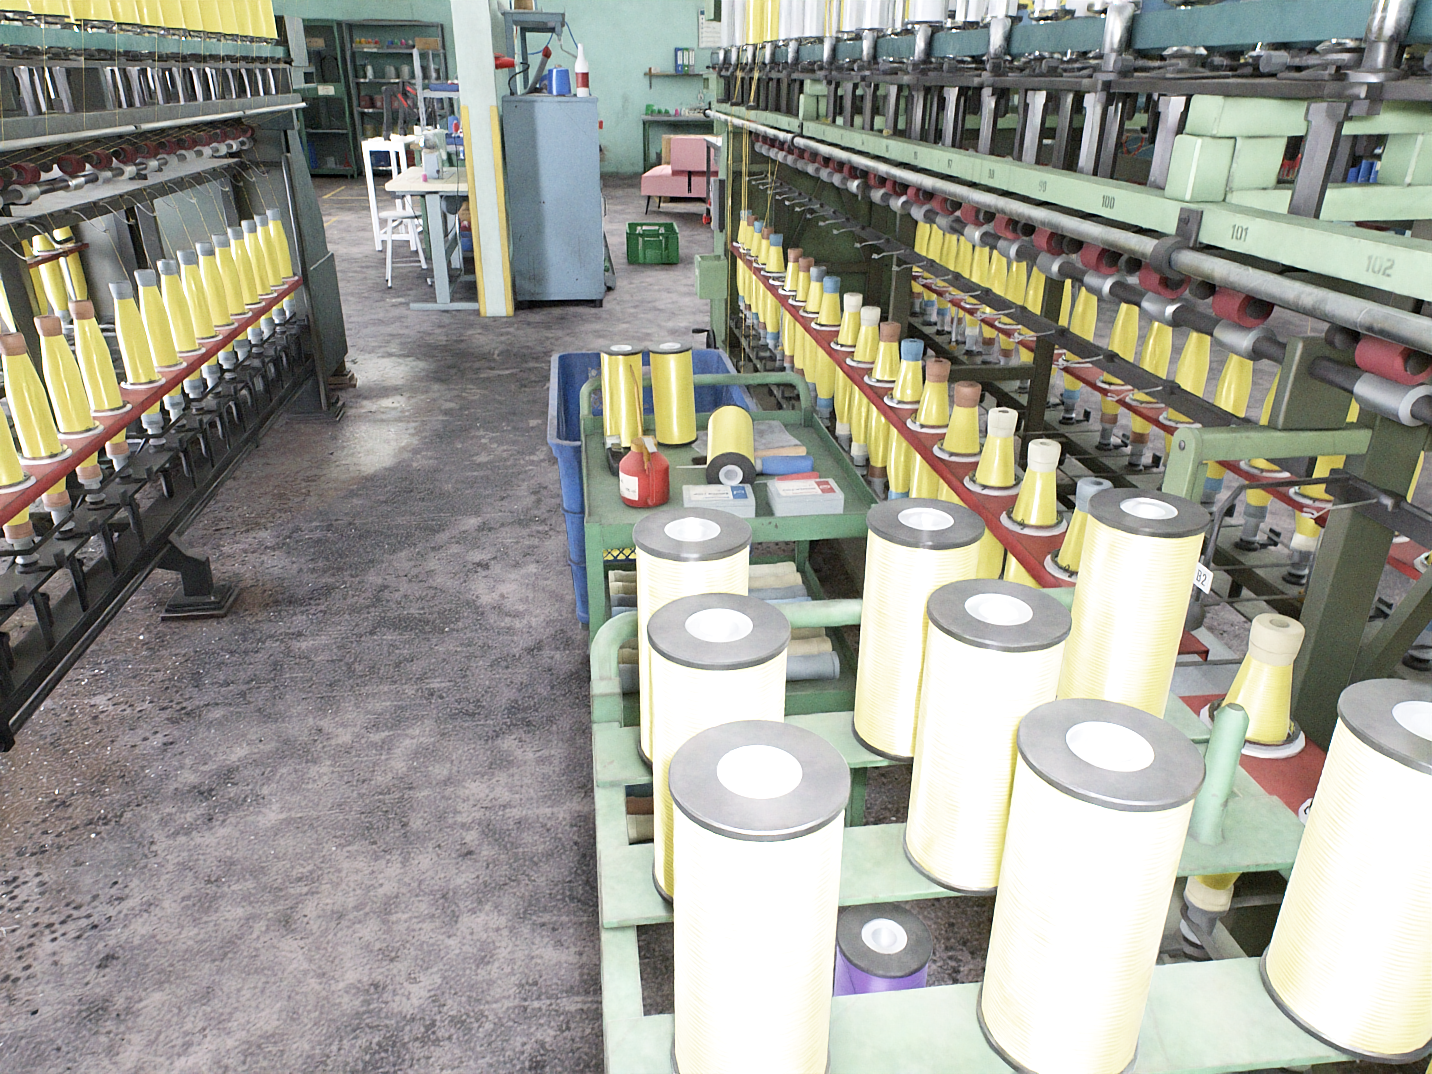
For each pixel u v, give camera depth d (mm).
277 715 2451
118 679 2592
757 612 594
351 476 3881
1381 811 494
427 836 2069
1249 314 1173
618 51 14328
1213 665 1817
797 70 2742
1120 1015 501
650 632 572
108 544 2438
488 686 2569
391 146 8238
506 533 3417
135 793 2190
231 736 2374
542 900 1912
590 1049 1626
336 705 2490
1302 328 6230
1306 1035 553
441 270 6472
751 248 4022
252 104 3392
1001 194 1986
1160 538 710
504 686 2570
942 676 597
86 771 2257
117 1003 1707
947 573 698
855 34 2252
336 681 2587
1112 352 1564
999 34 1430
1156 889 472
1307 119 878
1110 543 729
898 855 671
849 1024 553
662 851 622
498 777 2240
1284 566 2159
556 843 2051
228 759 2296
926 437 2060
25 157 2512
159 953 1800
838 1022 554
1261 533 3467
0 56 1952
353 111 14176
